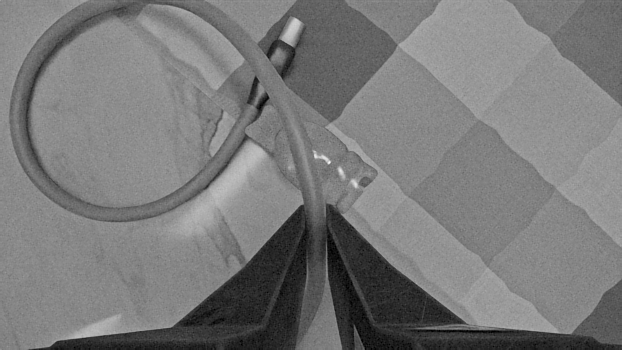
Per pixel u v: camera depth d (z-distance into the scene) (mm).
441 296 168
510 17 169
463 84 169
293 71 169
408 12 170
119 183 169
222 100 169
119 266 168
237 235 168
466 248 168
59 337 167
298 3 170
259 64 119
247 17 169
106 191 169
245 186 169
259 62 119
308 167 111
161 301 168
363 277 86
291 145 112
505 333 55
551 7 170
